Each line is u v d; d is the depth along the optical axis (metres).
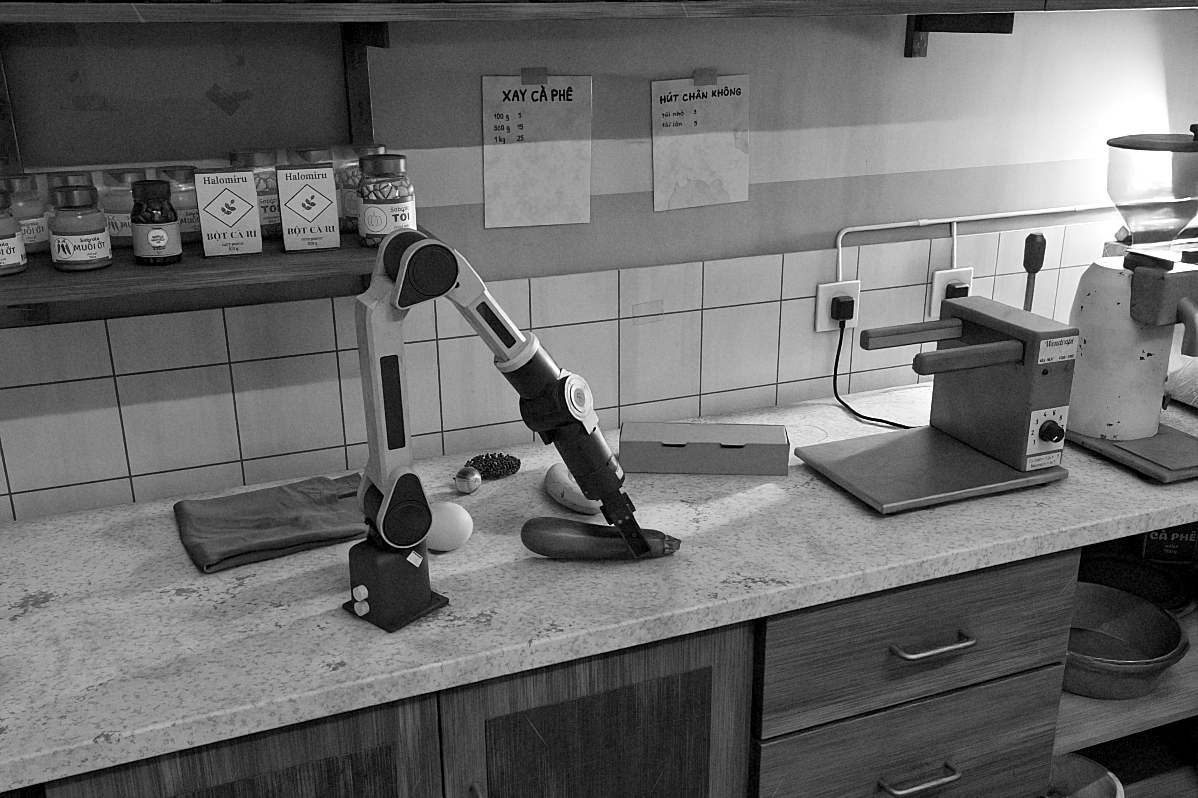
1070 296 2.143
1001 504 1.570
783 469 1.664
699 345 1.869
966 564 1.451
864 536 1.478
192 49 1.462
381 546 1.255
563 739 1.310
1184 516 1.580
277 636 1.255
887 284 1.975
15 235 1.266
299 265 1.325
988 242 2.030
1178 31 2.059
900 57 1.859
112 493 1.584
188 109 1.481
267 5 1.228
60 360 1.505
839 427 1.859
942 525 1.508
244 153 1.433
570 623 1.275
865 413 1.921
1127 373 1.697
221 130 1.504
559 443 1.342
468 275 1.212
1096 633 1.996
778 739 1.445
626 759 1.355
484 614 1.295
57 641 1.251
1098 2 1.639
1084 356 1.727
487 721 1.262
